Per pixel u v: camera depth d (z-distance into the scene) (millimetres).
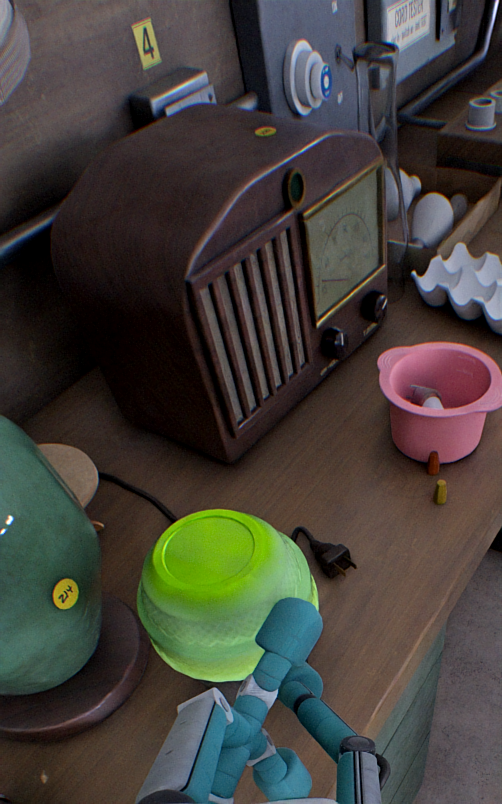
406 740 783
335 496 548
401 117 931
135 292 448
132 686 438
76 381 652
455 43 1027
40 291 577
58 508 320
